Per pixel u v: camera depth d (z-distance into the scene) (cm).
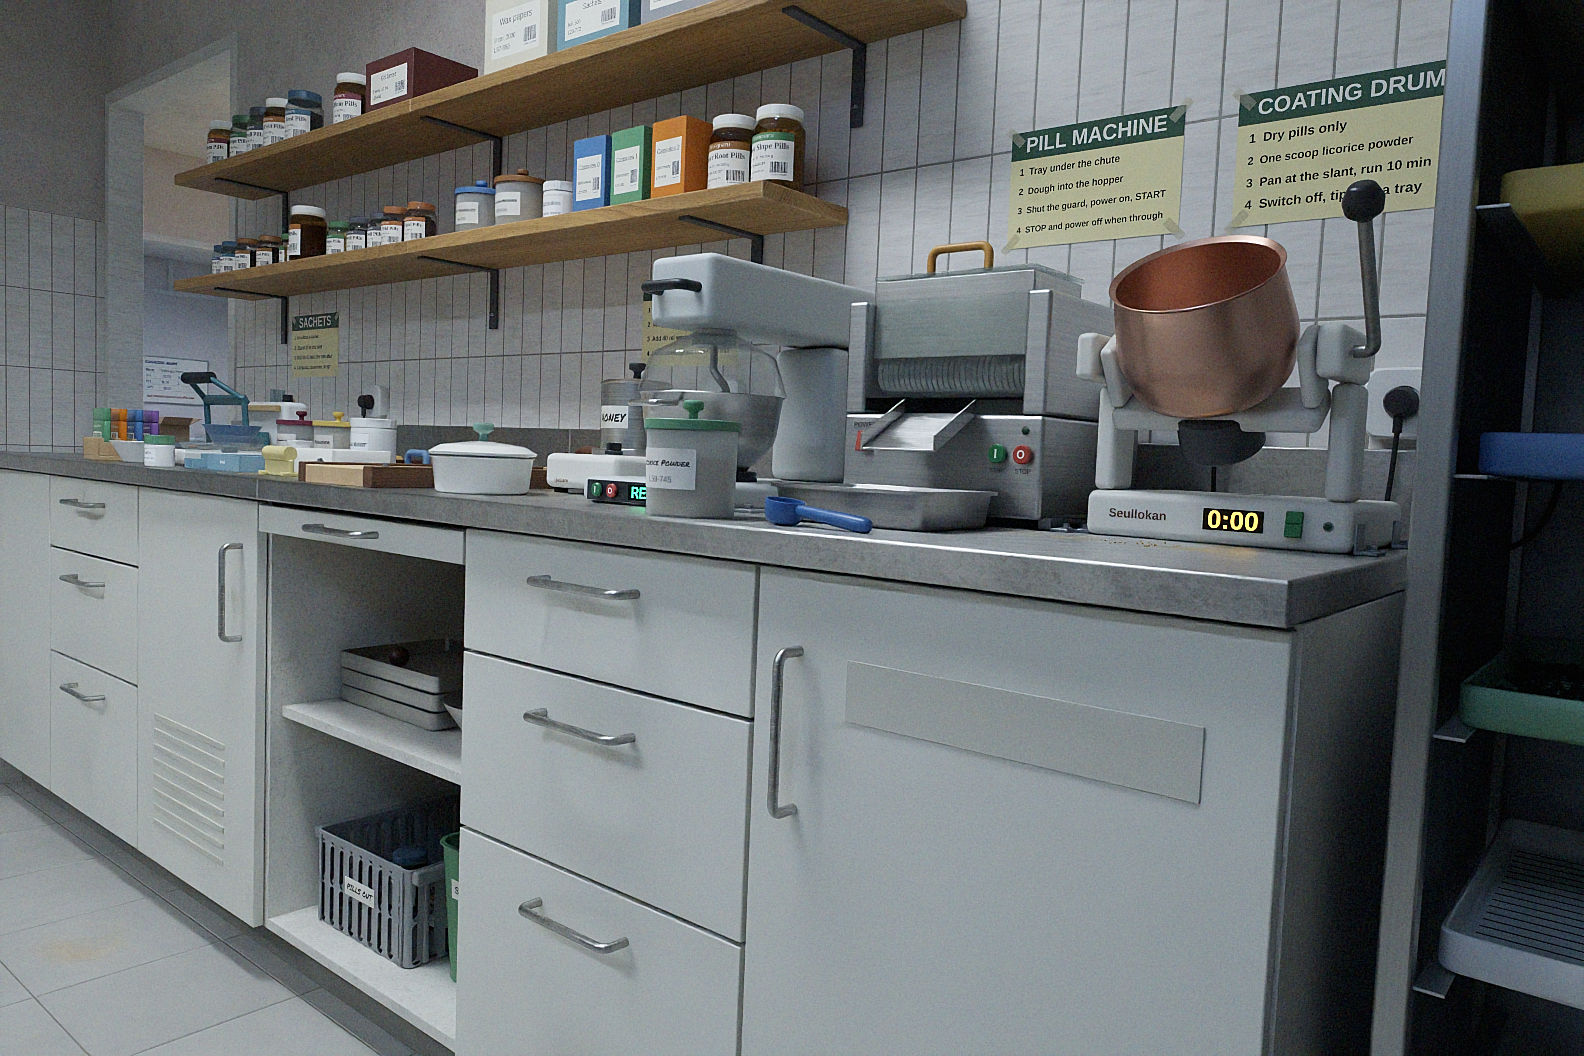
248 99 320.7
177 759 205.9
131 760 221.3
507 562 138.9
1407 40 129.6
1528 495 120.2
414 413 268.1
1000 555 91.7
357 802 199.7
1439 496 82.2
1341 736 91.8
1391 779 84.7
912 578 97.3
